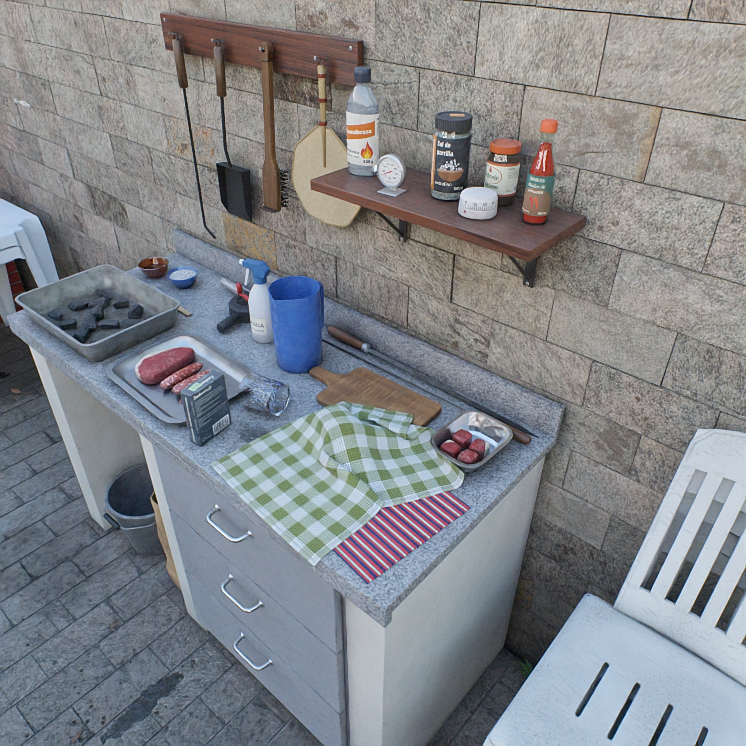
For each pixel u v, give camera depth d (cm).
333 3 134.5
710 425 118.4
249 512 127.5
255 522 127.7
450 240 140.7
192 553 165.3
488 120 121.9
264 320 168.9
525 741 109.0
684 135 100.4
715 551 115.8
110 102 211.4
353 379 157.3
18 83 251.8
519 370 143.5
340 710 143.2
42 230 276.7
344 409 139.0
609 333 124.6
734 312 106.8
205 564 162.0
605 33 101.6
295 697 159.9
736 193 99.2
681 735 110.1
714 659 120.2
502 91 117.4
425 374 161.9
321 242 170.2
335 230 164.5
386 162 123.0
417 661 136.8
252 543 134.4
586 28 103.2
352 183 130.5
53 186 272.0
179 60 169.5
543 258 127.0
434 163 119.6
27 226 270.6
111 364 161.4
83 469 212.7
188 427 137.9
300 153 154.7
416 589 119.6
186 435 142.6
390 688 130.5
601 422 134.9
